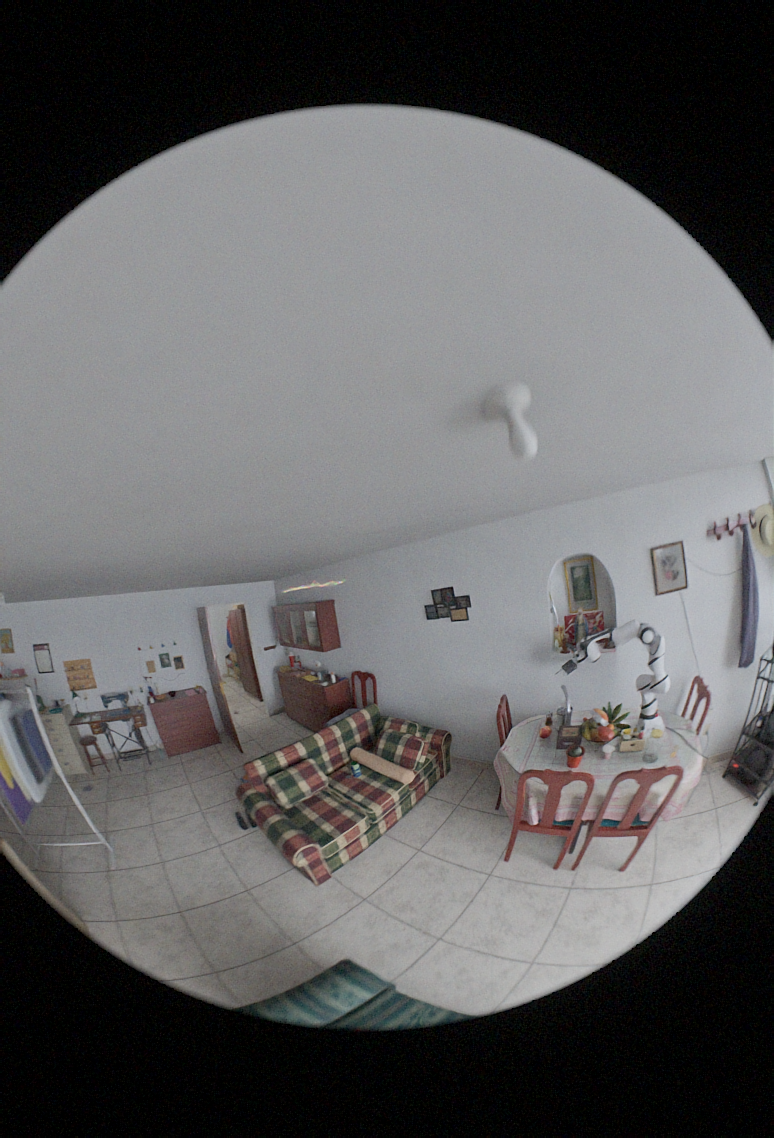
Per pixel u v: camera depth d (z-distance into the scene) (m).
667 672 0.944
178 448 0.433
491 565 1.974
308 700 3.251
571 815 0.692
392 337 0.286
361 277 0.180
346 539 1.829
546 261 0.114
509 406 0.436
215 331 0.210
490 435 0.606
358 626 3.059
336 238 0.121
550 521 1.623
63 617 1.899
